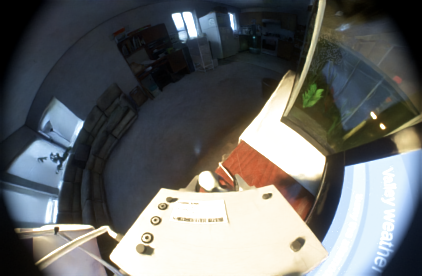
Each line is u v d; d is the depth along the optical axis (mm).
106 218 445
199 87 1566
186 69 1974
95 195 534
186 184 786
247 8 1275
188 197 67
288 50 1784
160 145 1068
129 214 616
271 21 1218
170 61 1502
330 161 118
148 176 879
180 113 1284
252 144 251
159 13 683
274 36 1789
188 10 973
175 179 826
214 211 52
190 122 1155
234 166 235
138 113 1654
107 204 665
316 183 136
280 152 220
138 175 903
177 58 1558
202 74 1892
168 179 834
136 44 893
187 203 59
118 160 1104
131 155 1091
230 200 62
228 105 1188
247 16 1575
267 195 57
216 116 1126
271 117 285
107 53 607
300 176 168
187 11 990
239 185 100
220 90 1398
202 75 1857
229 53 2373
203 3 894
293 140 227
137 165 981
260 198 58
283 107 297
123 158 1099
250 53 2727
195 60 1722
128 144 1230
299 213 118
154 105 1611
